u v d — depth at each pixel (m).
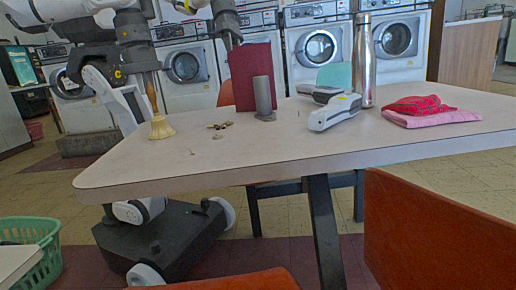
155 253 1.100
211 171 0.521
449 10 7.099
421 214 0.269
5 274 0.739
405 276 0.359
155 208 1.300
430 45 2.755
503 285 0.228
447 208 0.228
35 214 1.997
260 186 1.346
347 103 0.694
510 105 0.654
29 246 0.849
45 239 1.231
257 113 0.857
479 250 0.229
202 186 0.530
